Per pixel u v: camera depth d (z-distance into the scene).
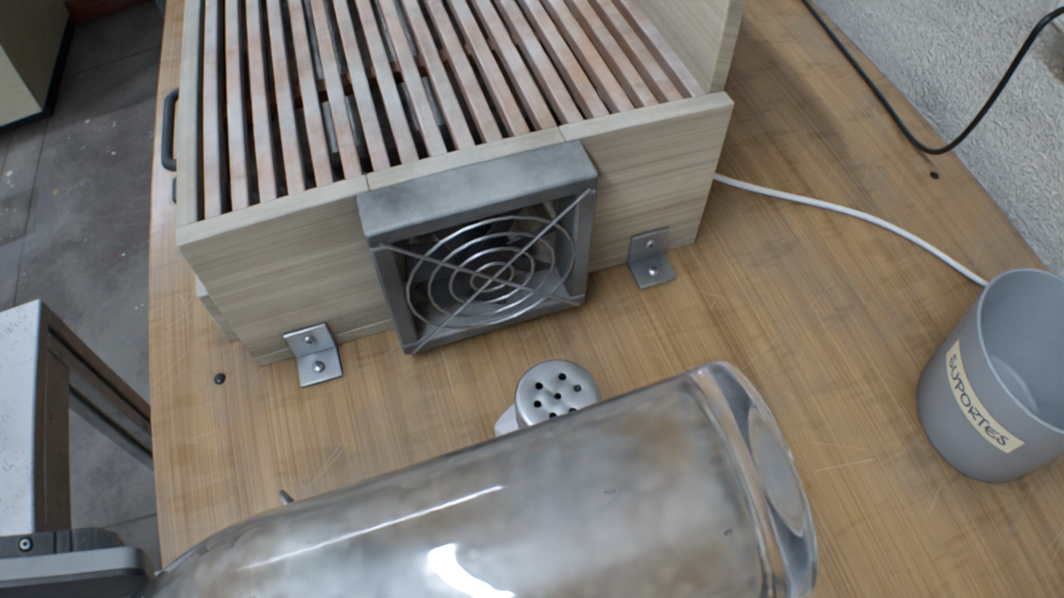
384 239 0.324
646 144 0.374
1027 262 0.468
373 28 0.411
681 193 0.422
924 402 0.391
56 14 2.038
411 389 0.416
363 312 0.414
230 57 0.400
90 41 2.156
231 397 0.411
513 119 0.361
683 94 0.383
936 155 0.531
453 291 0.397
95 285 1.553
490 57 0.391
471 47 0.404
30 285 1.554
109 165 1.788
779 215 0.491
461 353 0.429
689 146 0.387
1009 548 0.349
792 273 0.462
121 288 1.547
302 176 0.340
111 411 0.583
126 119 1.898
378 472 0.386
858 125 0.549
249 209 0.327
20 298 1.532
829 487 0.377
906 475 0.379
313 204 0.328
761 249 0.474
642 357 0.427
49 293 1.540
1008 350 0.407
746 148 0.530
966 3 0.494
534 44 0.398
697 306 0.448
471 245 0.369
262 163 0.346
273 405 0.409
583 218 0.363
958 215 0.494
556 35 0.403
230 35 0.413
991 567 0.344
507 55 0.392
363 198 0.329
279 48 0.403
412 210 0.325
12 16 1.704
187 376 0.419
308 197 0.330
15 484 0.403
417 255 0.337
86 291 1.543
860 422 0.399
